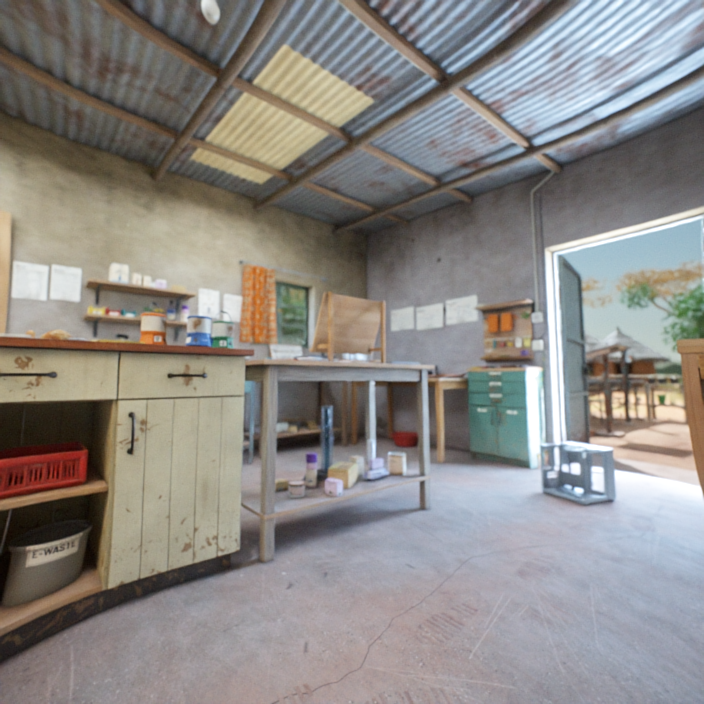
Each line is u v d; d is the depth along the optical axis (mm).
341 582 1513
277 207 4830
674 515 2338
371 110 2953
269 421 1728
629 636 1273
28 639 1258
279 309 4894
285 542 1888
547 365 3651
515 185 3993
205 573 1568
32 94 3059
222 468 1580
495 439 3678
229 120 3148
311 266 5094
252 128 3236
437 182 3980
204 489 1530
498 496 2629
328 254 5288
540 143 3298
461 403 4347
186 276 4074
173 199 4046
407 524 2120
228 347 1710
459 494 2674
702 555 1884
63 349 1316
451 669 1066
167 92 2854
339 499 1937
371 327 2243
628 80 2672
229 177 4122
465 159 3611
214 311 4228
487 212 4228
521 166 3676
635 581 1571
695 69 2575
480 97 2755
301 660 1093
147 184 3894
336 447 4462
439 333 4629
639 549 1844
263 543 1685
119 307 3667
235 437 1621
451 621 1264
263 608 1338
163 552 1423
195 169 4000
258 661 1092
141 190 3856
